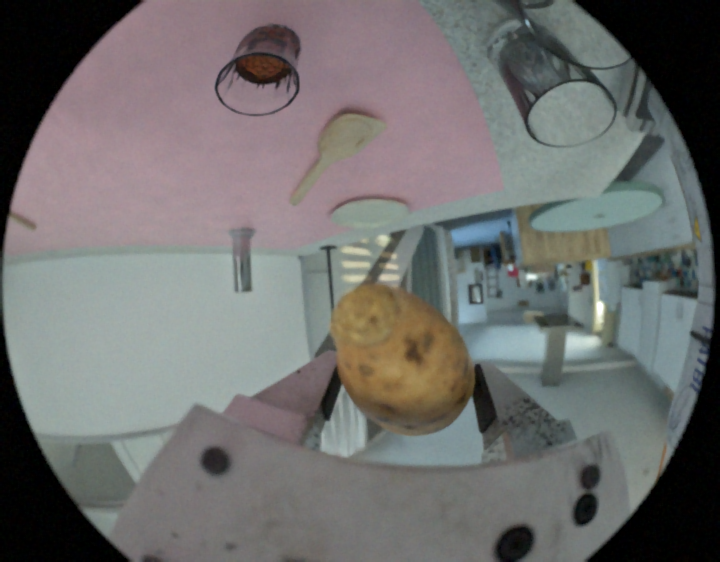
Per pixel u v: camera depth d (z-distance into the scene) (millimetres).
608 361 1616
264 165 271
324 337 1427
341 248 1620
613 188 284
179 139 157
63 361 202
